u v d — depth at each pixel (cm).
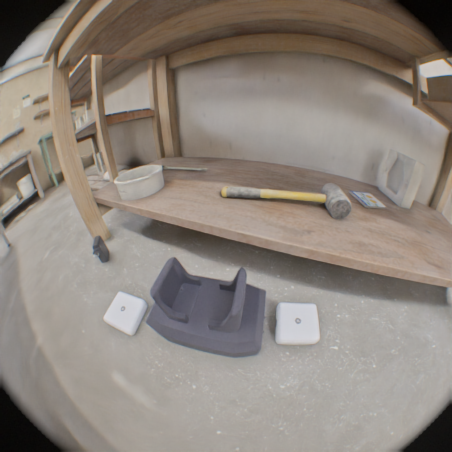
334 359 24.7
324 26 21.4
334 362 24.1
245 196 39.8
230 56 50.9
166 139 82.8
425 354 14.0
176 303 30.4
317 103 52.4
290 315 32.5
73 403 10.0
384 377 16.3
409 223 31.9
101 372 20.5
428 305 25.4
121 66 57.6
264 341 30.8
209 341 25.2
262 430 14.5
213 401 20.2
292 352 28.0
